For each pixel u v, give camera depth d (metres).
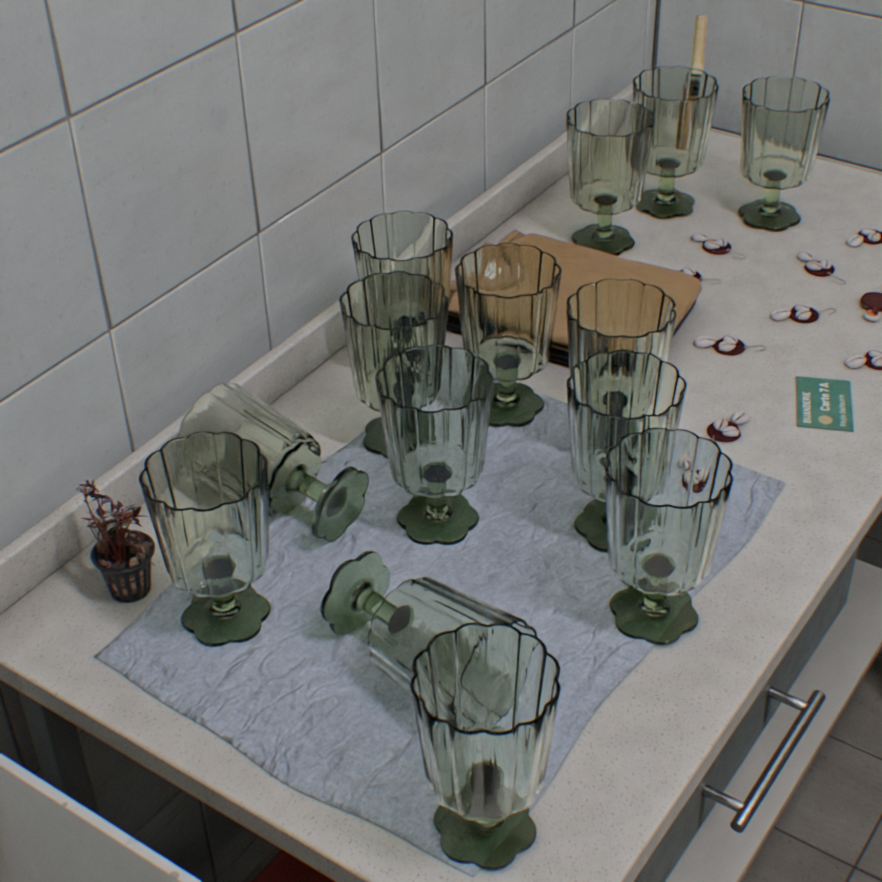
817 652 1.980
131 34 1.165
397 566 1.255
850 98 1.871
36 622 1.211
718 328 1.543
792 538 1.274
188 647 1.182
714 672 1.149
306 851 1.034
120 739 1.119
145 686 1.149
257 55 1.304
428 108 1.572
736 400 1.439
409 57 1.508
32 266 1.160
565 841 1.024
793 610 1.203
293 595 1.229
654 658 1.163
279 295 1.457
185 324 1.347
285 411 1.441
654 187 1.799
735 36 1.919
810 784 2.108
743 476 1.342
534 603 1.215
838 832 2.040
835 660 1.968
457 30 1.567
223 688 1.145
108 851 1.039
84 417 1.273
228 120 1.301
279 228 1.419
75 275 1.204
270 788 1.067
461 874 1.004
